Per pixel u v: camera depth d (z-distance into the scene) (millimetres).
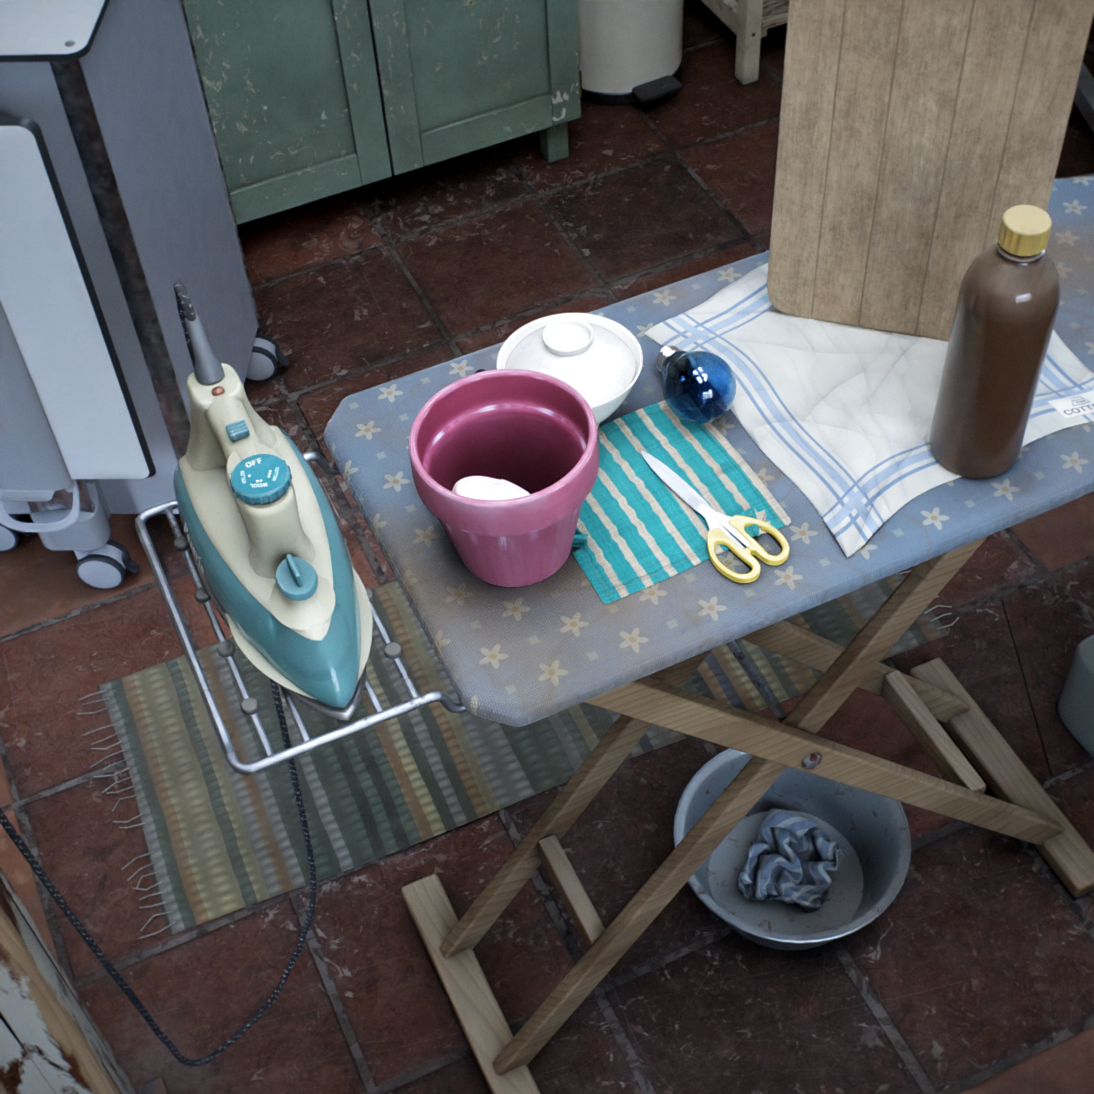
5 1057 1463
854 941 1995
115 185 1936
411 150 2861
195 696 2279
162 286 2137
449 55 2768
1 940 1338
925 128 1255
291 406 2665
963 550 1486
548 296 2811
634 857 2085
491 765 2182
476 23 2747
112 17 1936
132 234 1997
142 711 2268
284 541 1162
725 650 2290
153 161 2097
